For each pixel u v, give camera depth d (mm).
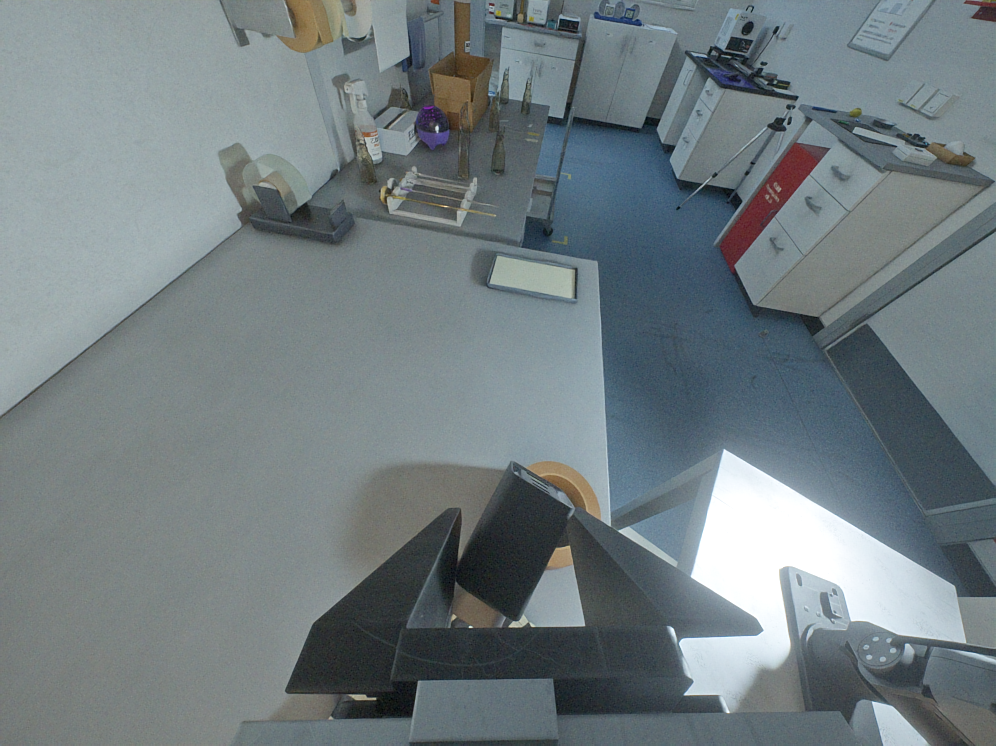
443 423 463
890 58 1822
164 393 447
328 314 566
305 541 360
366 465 417
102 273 480
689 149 2875
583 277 709
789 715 54
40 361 434
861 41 2014
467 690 52
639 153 3573
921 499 1348
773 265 1845
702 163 2886
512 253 736
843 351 1771
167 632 305
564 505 136
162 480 382
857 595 458
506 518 135
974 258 1328
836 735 52
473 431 461
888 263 1635
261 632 311
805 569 471
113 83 454
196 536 352
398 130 1056
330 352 518
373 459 422
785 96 2455
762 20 2848
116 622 305
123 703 276
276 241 674
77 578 322
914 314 1490
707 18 3459
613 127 4009
